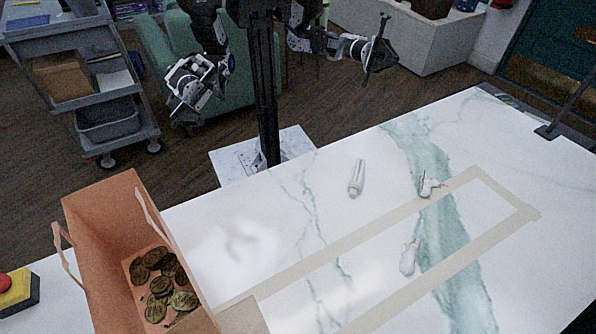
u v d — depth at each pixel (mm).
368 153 976
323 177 905
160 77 1711
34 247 1530
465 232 780
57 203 1716
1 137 2093
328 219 804
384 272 706
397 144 1007
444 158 963
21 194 1758
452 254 738
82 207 574
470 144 1009
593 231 785
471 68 2788
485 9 2562
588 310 983
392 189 875
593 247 754
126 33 3240
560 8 2172
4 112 2285
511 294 673
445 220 804
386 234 774
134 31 3276
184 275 675
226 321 629
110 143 1743
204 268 709
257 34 849
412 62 2685
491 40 2612
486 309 651
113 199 605
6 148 2019
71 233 496
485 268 714
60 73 1446
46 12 1415
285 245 751
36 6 1466
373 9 2853
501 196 860
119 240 678
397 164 944
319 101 2413
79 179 1839
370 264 719
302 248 746
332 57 892
